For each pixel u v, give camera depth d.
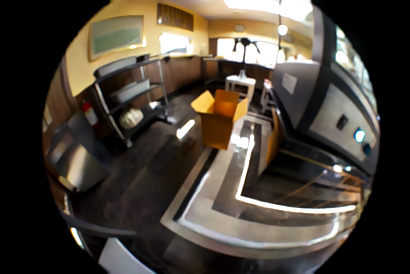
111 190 0.566
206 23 1.830
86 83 0.421
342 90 0.054
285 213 0.496
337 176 0.150
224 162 0.884
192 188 0.706
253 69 2.196
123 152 0.917
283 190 0.345
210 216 0.553
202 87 2.574
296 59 0.251
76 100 0.354
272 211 0.535
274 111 0.301
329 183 0.188
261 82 2.345
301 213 0.449
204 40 2.242
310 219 0.370
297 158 0.215
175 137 1.114
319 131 0.132
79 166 0.334
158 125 1.287
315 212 0.395
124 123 0.904
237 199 0.640
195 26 1.592
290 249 0.243
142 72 1.106
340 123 0.084
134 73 1.073
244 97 2.070
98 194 0.477
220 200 0.640
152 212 0.530
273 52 1.562
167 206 0.584
